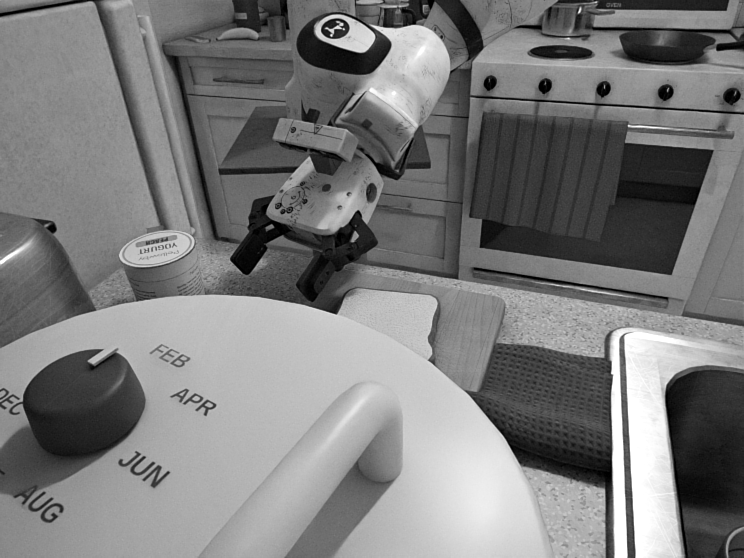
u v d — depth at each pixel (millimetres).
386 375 129
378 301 534
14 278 321
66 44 566
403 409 120
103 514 98
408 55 607
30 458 109
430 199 1939
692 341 513
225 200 2267
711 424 518
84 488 103
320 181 567
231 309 154
